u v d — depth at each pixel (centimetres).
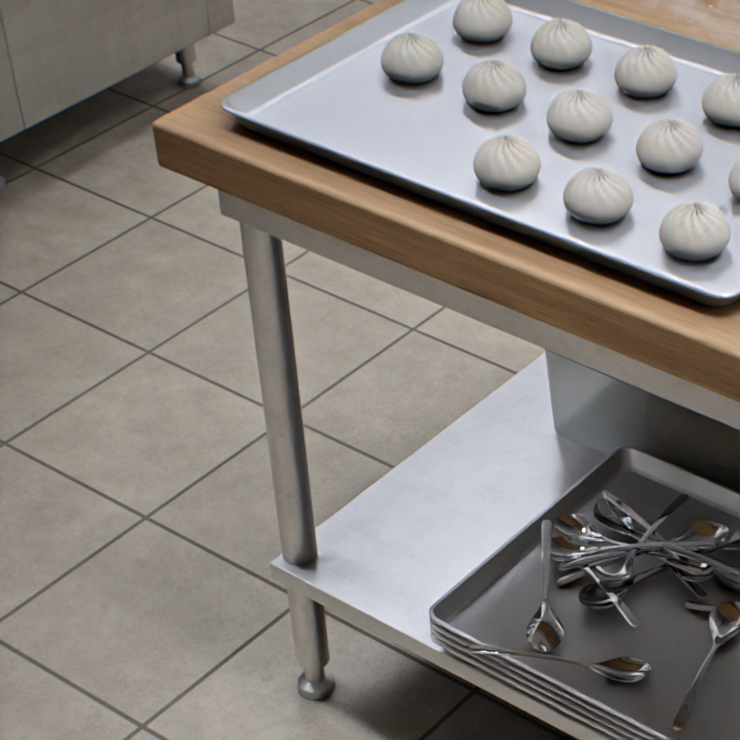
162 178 344.2
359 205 175.7
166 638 252.2
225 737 238.4
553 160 181.1
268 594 258.7
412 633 219.5
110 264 322.3
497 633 214.4
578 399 254.0
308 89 192.3
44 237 329.0
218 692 244.5
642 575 219.6
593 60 196.9
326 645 239.4
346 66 196.1
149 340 305.0
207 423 288.2
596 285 165.0
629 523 227.0
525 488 239.7
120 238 328.6
